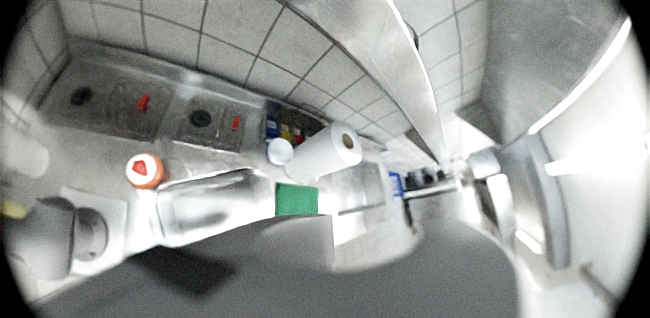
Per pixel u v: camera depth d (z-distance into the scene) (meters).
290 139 0.483
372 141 0.887
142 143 0.205
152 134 0.220
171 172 0.239
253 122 0.434
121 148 0.168
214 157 0.321
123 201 0.146
